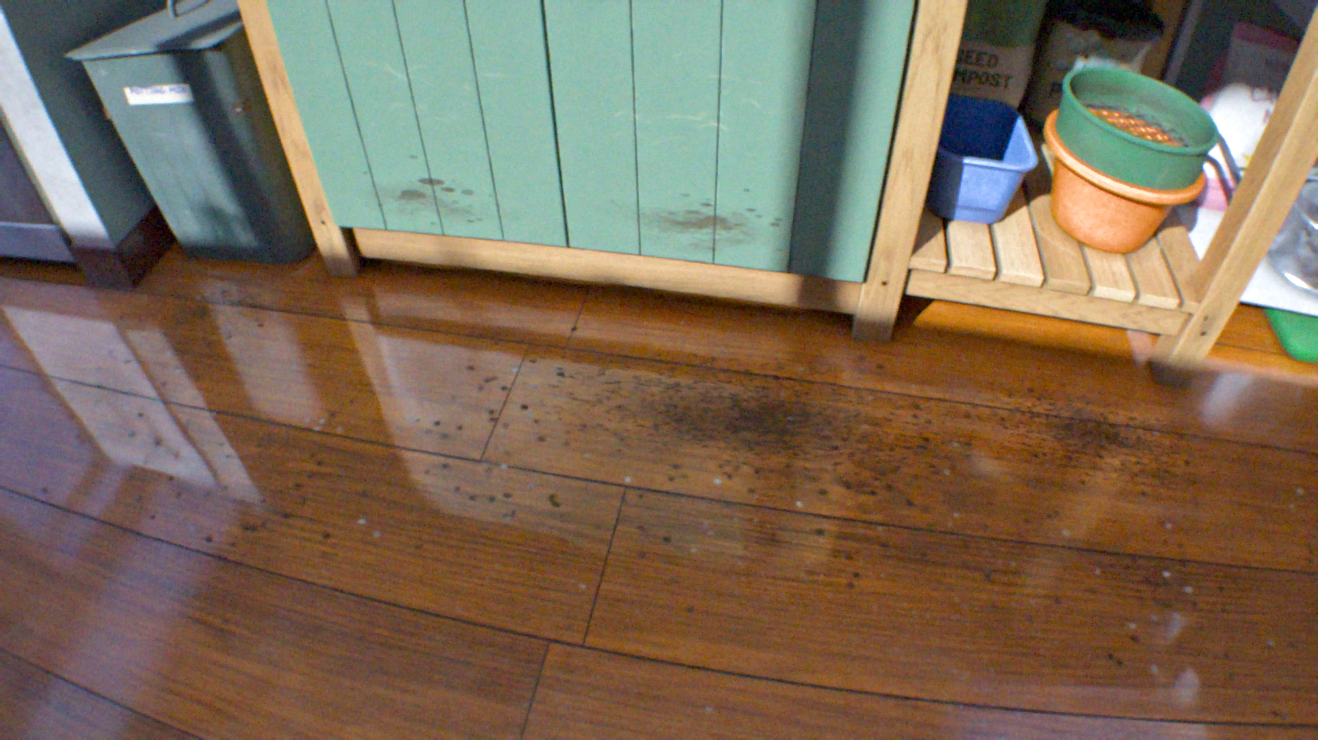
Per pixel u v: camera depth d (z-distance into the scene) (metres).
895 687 0.738
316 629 0.778
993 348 1.054
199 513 0.873
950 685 0.736
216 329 1.094
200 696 0.718
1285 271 1.029
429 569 0.831
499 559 0.841
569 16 0.790
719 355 1.047
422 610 0.798
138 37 0.913
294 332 1.086
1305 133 0.699
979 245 0.968
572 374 1.026
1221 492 0.880
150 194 1.179
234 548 0.842
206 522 0.865
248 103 0.973
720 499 0.894
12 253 1.195
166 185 1.090
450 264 1.132
